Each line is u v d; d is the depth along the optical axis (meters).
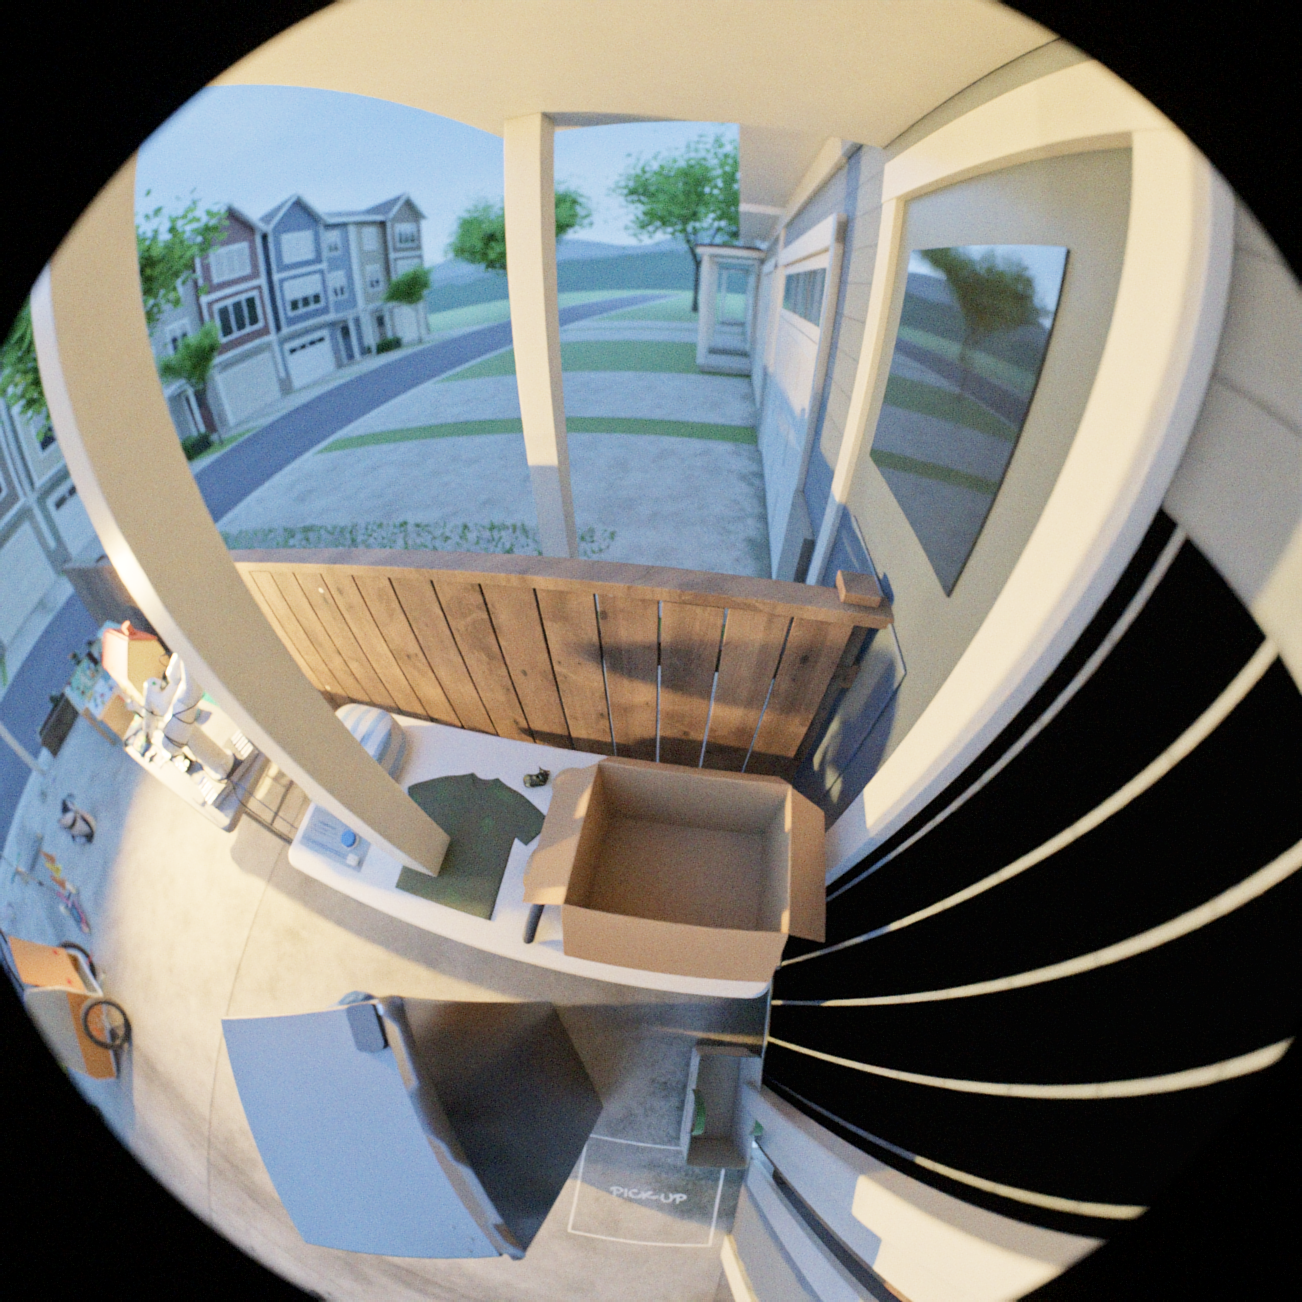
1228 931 0.090
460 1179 0.255
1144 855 0.217
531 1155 0.422
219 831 1.517
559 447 1.490
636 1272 0.456
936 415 0.686
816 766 1.345
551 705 1.355
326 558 1.039
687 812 1.038
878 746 0.910
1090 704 0.340
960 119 0.247
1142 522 0.253
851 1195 0.263
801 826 0.852
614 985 1.376
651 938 0.702
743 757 1.420
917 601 0.798
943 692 0.622
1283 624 0.096
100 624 2.030
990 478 0.524
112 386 0.130
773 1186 0.588
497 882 0.977
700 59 0.332
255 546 3.458
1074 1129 0.115
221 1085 0.587
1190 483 0.187
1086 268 0.217
